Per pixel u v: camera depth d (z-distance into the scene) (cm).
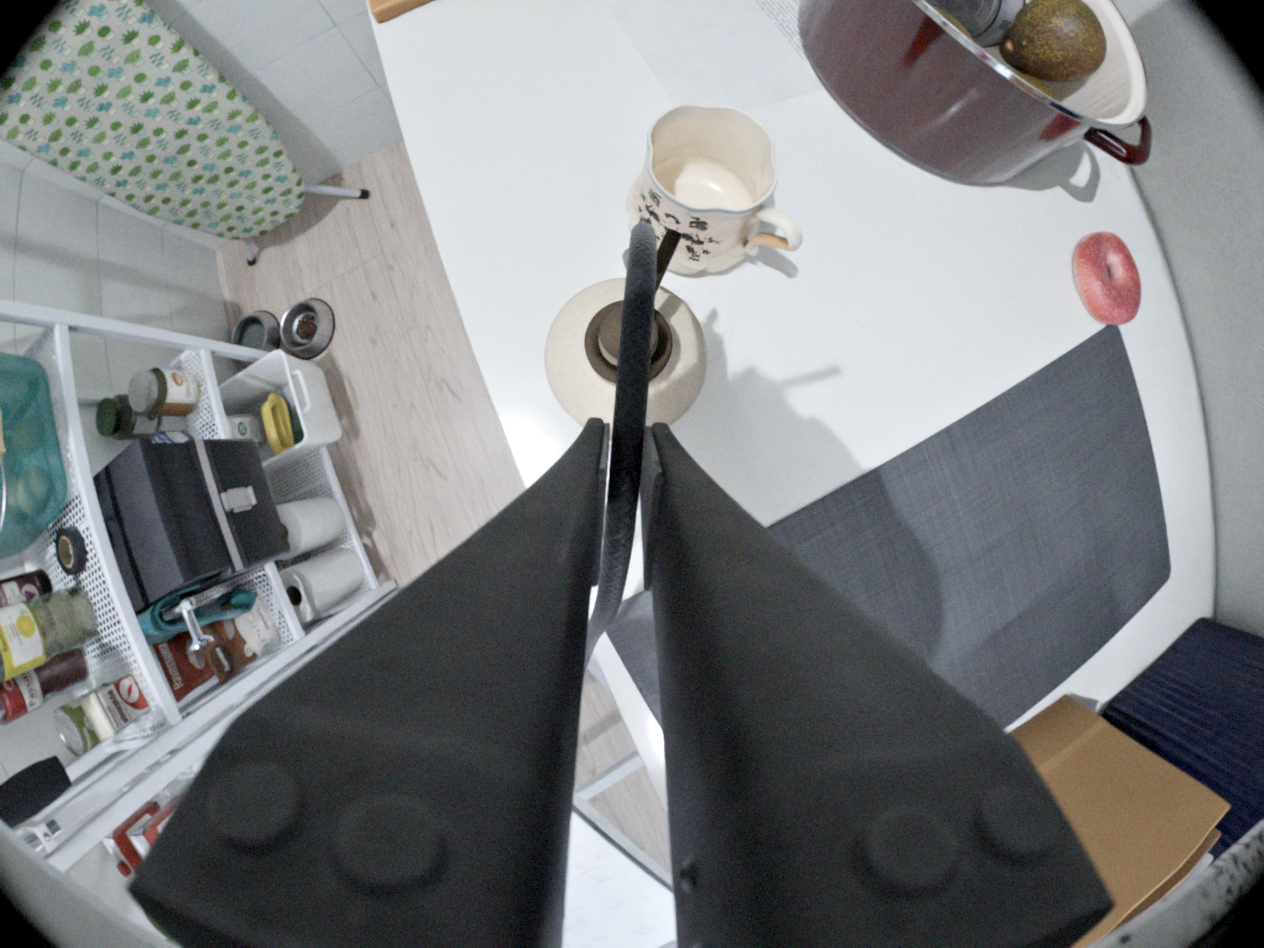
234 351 87.8
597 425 9.7
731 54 32.2
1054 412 34.8
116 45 34.8
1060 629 36.5
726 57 32.2
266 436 113.4
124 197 64.4
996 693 36.9
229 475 69.7
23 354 42.8
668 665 5.2
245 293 121.7
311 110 90.1
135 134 53.4
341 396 125.1
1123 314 31.8
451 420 126.3
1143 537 36.1
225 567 62.8
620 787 135.7
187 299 104.8
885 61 24.9
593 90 32.4
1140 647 37.4
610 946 60.9
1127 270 31.7
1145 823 20.4
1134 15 20.7
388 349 124.4
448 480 127.5
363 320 123.5
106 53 34.7
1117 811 23.2
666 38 32.0
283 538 79.5
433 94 32.2
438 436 126.5
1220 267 27.2
